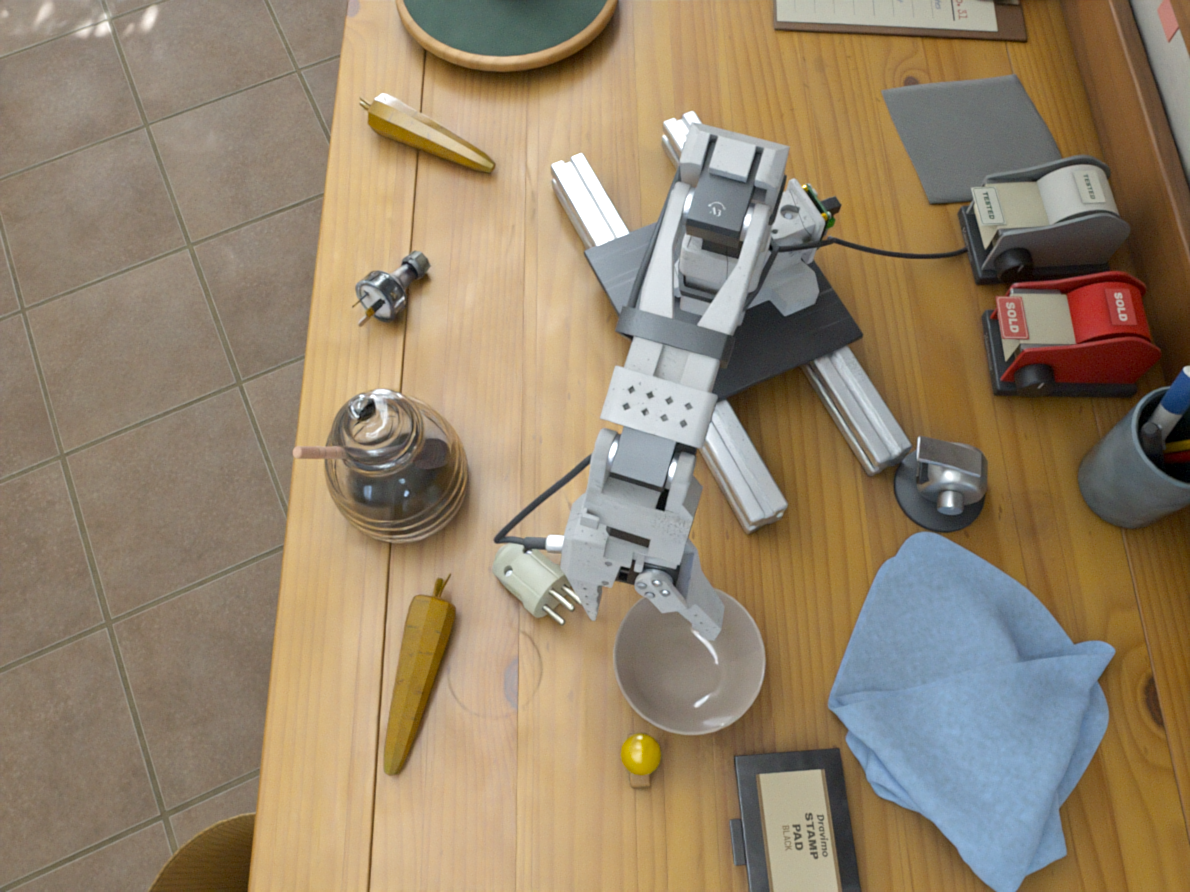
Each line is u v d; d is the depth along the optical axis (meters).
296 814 0.646
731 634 0.667
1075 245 0.768
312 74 1.903
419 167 0.850
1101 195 0.743
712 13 0.919
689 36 0.908
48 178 1.811
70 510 1.556
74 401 1.631
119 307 1.701
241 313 1.695
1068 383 0.753
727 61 0.896
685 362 0.507
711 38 0.907
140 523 1.547
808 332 0.741
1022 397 0.762
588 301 0.797
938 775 0.632
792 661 0.684
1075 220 0.738
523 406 0.761
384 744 0.663
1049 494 0.731
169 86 1.895
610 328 0.787
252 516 1.551
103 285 1.719
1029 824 0.609
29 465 1.587
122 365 1.657
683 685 0.669
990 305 0.794
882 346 0.780
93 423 1.615
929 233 0.822
